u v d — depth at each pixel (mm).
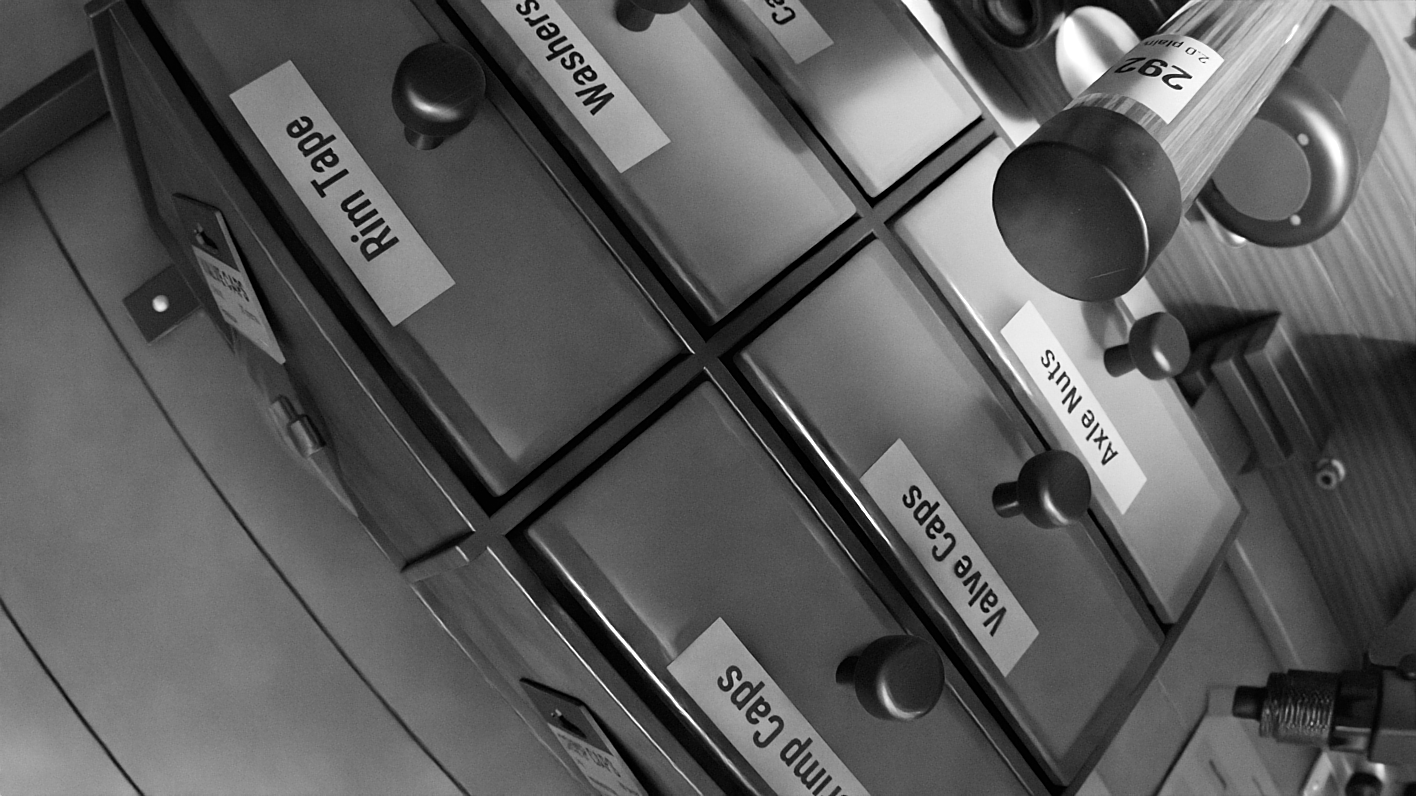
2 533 312
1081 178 185
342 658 359
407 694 366
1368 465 496
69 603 319
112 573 329
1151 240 183
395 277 235
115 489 336
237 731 335
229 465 358
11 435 322
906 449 282
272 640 349
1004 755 279
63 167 351
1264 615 558
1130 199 179
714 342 271
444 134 227
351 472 337
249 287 252
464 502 234
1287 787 556
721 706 243
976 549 285
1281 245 356
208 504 351
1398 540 502
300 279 230
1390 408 462
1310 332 484
